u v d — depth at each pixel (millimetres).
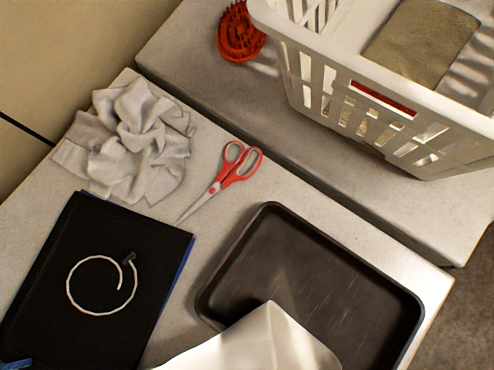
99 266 588
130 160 646
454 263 576
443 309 1466
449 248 578
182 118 657
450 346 1431
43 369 553
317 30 631
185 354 465
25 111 692
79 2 658
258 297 571
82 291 579
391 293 560
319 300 565
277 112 657
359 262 547
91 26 707
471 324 1447
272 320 532
